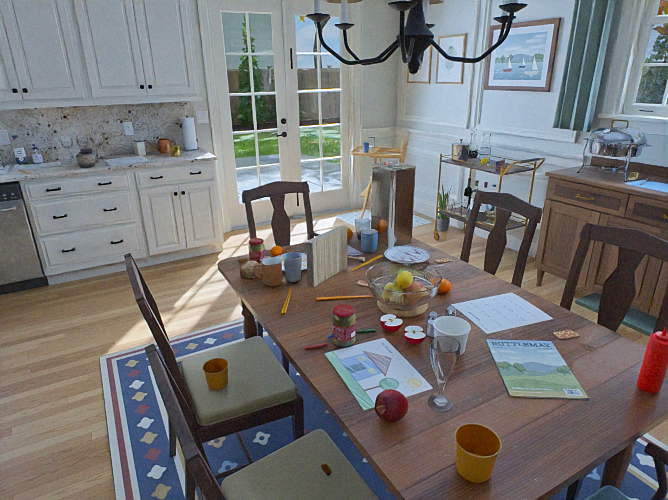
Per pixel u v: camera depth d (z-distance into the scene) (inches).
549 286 137.80
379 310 65.39
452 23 172.13
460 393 48.40
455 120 180.38
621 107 125.67
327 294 70.33
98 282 145.49
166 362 56.35
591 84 128.36
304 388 94.95
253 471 53.25
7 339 114.78
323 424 85.18
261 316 64.32
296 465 53.97
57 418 88.04
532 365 52.41
